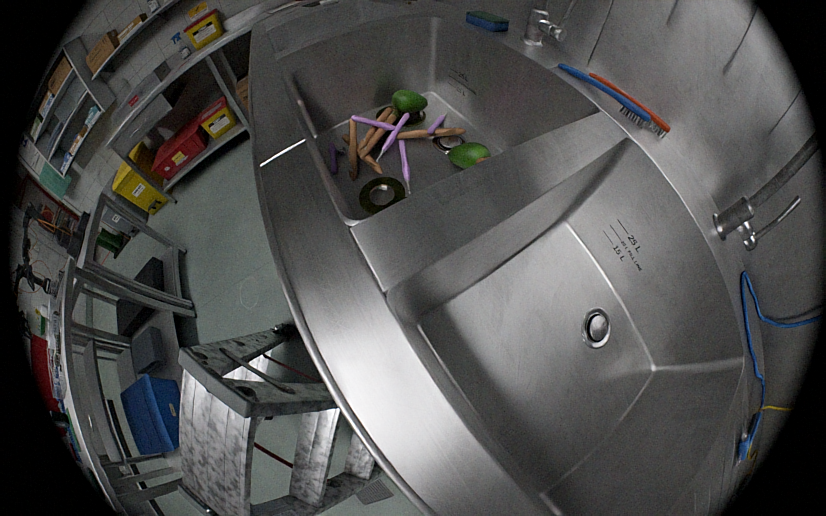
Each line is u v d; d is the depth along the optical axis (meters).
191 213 1.279
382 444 0.116
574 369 0.346
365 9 0.662
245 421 0.229
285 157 0.216
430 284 0.222
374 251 0.172
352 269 0.167
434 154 0.551
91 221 0.321
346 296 0.159
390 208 0.187
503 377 0.351
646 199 0.268
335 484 0.417
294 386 0.389
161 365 0.613
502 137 0.529
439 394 0.131
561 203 0.306
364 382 0.134
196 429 0.198
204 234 1.201
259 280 1.084
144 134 0.737
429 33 0.486
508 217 0.185
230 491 0.149
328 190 0.197
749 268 0.132
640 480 0.107
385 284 0.162
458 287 0.359
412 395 0.131
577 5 0.253
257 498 0.520
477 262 0.270
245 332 0.963
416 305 0.277
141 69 0.556
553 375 0.345
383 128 0.541
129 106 0.543
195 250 1.151
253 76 0.327
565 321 0.387
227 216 1.255
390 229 0.180
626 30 0.207
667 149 0.248
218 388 0.232
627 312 0.381
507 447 0.292
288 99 0.267
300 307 0.154
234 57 1.160
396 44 0.479
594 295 0.405
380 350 0.144
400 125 0.545
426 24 0.458
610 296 0.401
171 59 0.731
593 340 0.366
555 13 0.312
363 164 0.540
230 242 1.176
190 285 1.049
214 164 1.480
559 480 0.239
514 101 0.431
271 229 0.177
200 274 1.083
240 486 0.163
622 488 0.120
